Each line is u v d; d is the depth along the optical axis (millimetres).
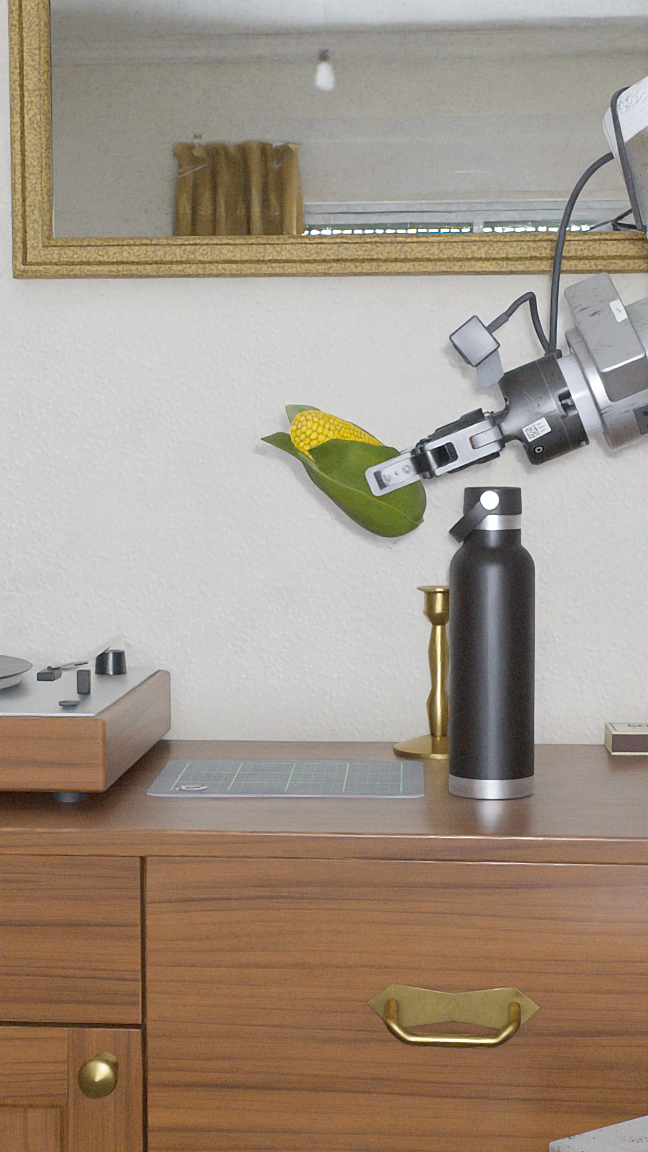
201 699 1962
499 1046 1508
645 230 1350
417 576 1934
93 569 1961
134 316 1938
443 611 1849
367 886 1508
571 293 1424
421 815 1560
